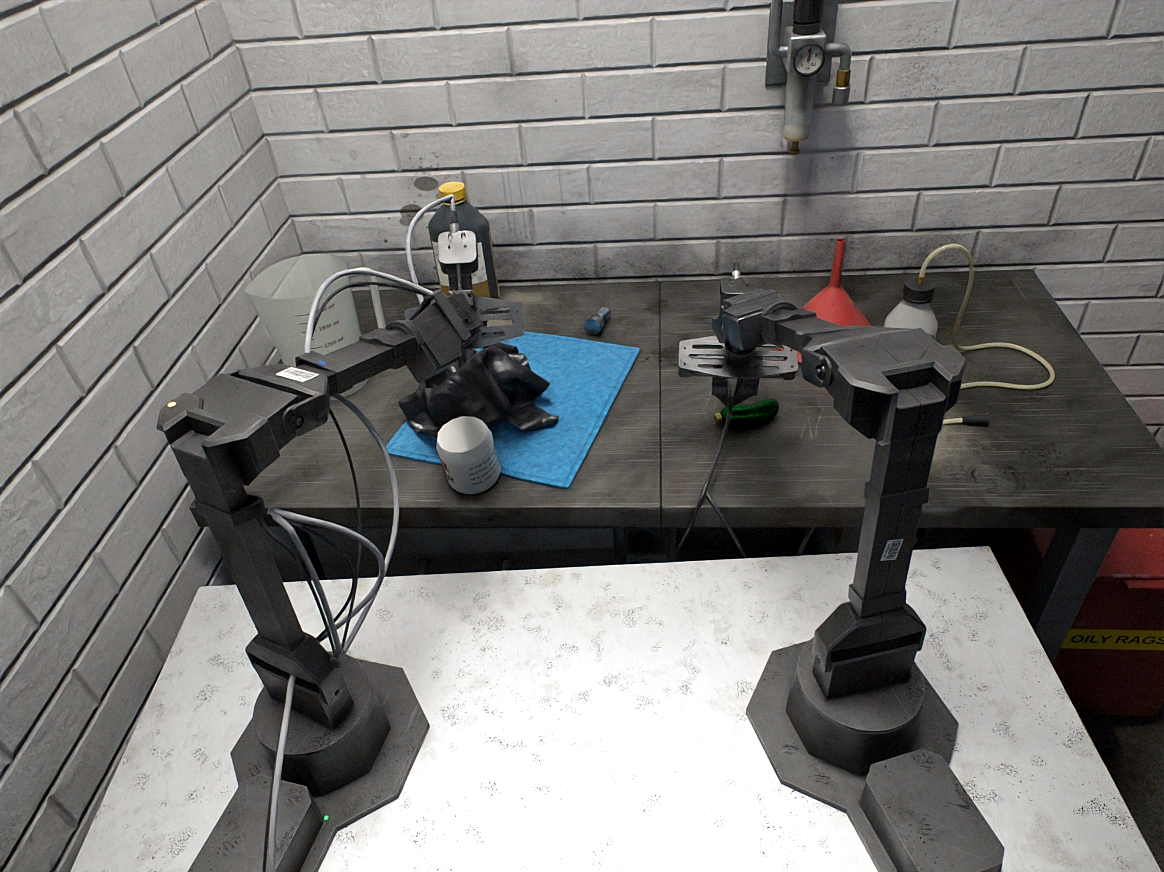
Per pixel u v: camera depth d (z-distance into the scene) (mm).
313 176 1473
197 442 663
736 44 1279
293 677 811
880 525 698
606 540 1204
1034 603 1250
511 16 1278
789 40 1210
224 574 1286
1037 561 1516
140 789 899
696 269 1531
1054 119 1314
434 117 1388
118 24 1051
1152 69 1257
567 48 1302
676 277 1545
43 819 910
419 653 1007
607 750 890
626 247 1513
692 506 1078
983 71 1277
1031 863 771
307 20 1306
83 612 975
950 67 1276
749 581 1053
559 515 1107
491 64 1326
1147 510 1020
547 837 824
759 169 1401
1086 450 1100
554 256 1536
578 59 1311
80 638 969
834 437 1160
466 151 1421
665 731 902
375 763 890
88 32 995
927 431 645
